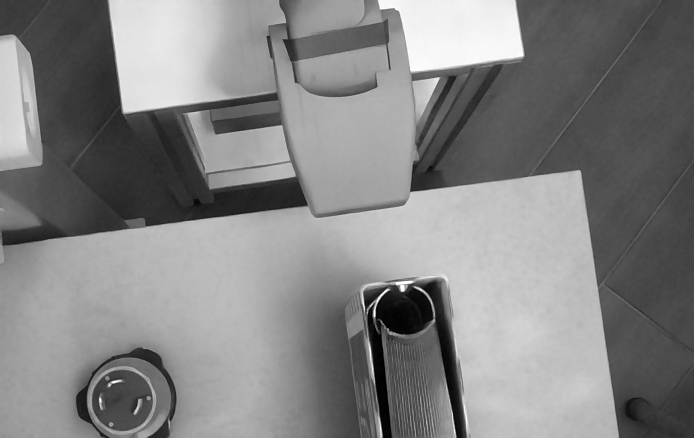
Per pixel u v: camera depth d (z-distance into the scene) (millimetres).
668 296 2191
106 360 1367
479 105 1663
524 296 1384
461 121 1797
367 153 1102
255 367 1372
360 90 1111
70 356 1369
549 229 1389
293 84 1099
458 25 1428
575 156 2205
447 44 1427
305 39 1093
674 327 2188
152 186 2186
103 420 1295
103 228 1822
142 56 1419
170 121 1486
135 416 1296
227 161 2041
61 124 2190
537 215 1390
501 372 1377
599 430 1375
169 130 1535
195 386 1370
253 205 2187
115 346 1371
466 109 1729
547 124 2207
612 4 2224
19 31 2200
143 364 1340
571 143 2206
